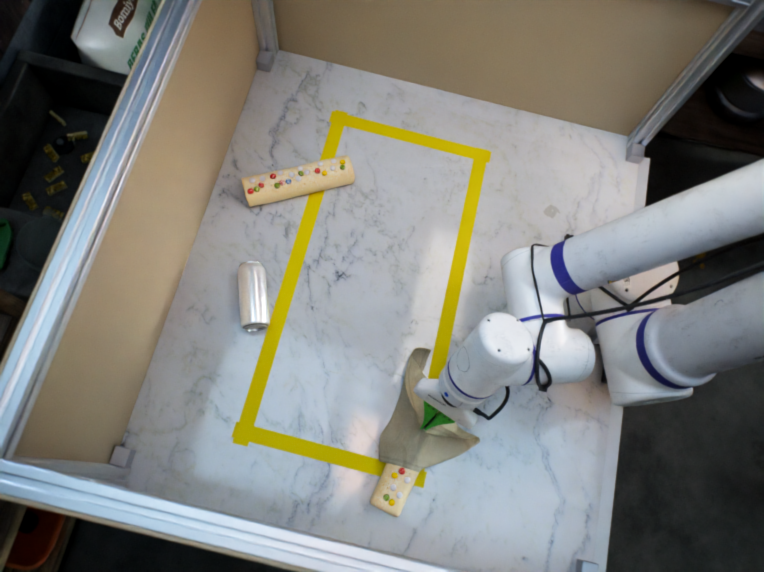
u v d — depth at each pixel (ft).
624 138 5.627
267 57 5.448
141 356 4.458
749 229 2.851
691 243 3.014
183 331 4.762
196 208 4.851
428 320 4.947
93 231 3.031
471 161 5.426
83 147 6.332
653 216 3.115
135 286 4.041
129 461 4.378
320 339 4.829
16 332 2.843
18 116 5.895
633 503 7.343
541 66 5.050
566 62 4.942
